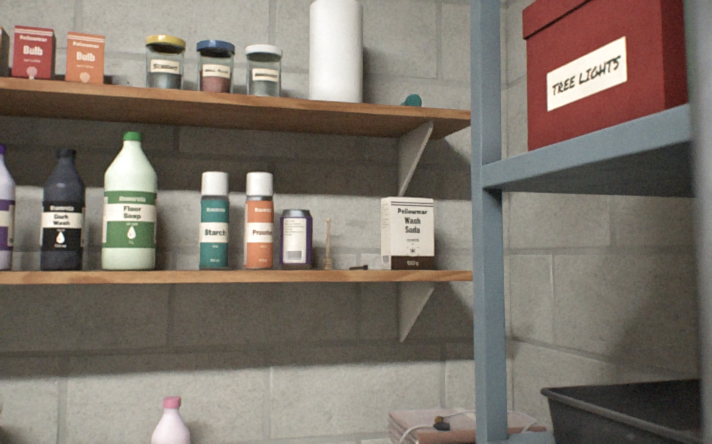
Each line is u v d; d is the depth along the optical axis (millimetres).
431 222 1413
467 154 1595
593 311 1293
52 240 1191
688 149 561
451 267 1560
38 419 1302
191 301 1398
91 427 1326
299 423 1435
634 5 669
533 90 845
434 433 1259
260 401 1418
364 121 1363
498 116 873
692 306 1054
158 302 1379
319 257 1479
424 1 1600
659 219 1129
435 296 1543
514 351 1575
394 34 1572
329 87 1337
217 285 1415
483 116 867
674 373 1089
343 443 1457
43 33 1220
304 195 1481
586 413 743
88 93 1157
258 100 1235
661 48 633
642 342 1161
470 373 1549
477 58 880
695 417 885
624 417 676
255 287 1435
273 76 1326
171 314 1386
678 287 1084
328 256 1426
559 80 790
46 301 1324
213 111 1279
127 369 1353
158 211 1395
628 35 677
